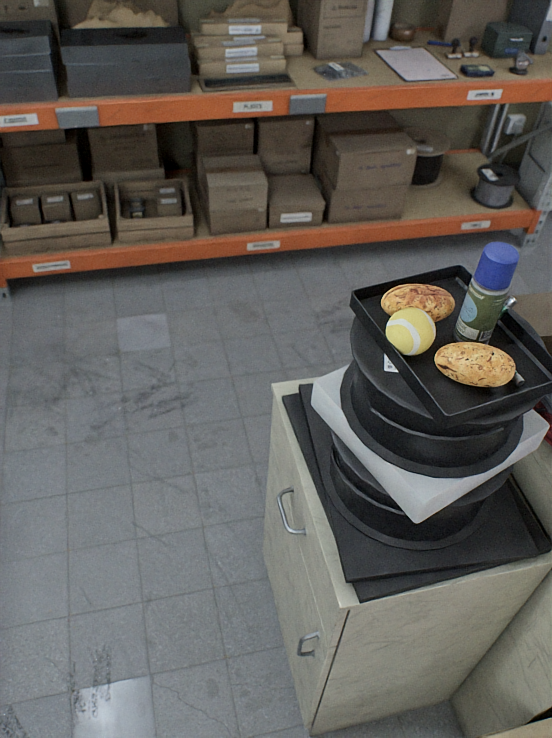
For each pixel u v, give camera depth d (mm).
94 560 1878
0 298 2604
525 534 1088
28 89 2098
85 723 1581
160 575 1857
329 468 1157
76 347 2474
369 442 956
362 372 887
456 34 2702
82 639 1721
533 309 1841
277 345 2535
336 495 1118
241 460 2149
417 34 2746
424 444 902
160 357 2459
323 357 2502
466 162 3219
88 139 2859
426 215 2866
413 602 1081
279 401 1305
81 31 2144
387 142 2626
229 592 1832
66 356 2438
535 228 2999
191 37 2429
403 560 1044
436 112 3155
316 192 2736
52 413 2246
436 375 884
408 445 918
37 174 2649
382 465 952
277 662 1705
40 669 1662
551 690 1179
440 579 1043
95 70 2112
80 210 2646
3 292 2587
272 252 2954
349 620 1073
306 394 1282
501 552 1062
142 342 2510
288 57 2496
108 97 2179
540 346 898
